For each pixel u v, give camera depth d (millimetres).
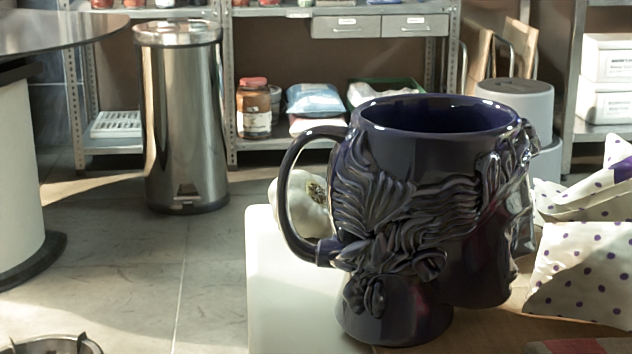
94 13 2708
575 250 431
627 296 408
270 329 434
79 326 2334
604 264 418
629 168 445
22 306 2444
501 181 378
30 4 3700
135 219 3064
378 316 403
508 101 3124
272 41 3852
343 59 3907
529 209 413
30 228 2687
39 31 2393
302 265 506
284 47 3866
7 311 2416
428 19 3415
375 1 3454
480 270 401
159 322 2353
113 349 2219
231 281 2591
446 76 3975
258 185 3399
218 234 2933
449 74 3498
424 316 408
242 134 3572
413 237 386
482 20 3901
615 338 390
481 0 3870
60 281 2595
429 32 3433
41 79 3812
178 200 3057
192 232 2951
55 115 3872
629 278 410
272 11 3354
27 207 2660
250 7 3382
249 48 3854
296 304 460
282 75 3908
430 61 3922
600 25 3956
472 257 396
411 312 406
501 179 377
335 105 3537
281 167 417
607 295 410
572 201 440
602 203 433
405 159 375
